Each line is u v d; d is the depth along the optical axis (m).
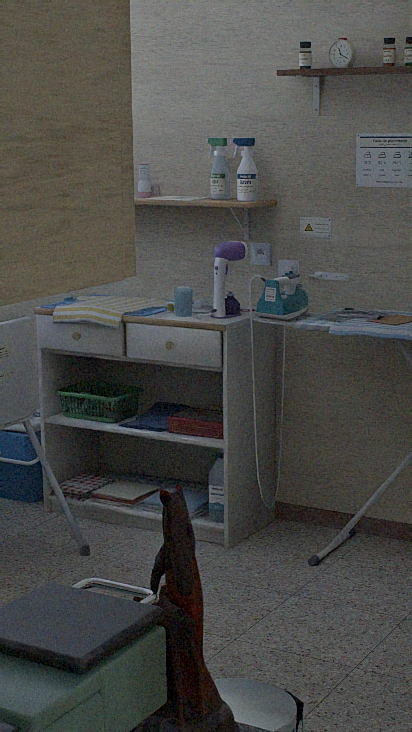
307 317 4.344
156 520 4.631
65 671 1.023
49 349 4.714
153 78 4.698
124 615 1.097
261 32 4.429
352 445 4.559
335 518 4.644
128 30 0.927
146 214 4.833
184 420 4.503
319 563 4.296
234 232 4.644
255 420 4.361
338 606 3.917
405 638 3.673
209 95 4.587
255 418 4.359
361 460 4.552
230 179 4.610
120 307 4.614
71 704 0.988
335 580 4.137
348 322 4.103
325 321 4.137
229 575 4.192
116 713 1.050
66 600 1.133
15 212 0.828
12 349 4.114
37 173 0.845
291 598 3.987
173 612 1.250
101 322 4.512
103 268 0.926
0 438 5.005
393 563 4.289
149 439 5.011
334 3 4.265
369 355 4.453
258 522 4.653
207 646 3.631
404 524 4.500
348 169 4.357
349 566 4.265
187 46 4.596
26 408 4.213
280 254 4.561
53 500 4.851
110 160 0.921
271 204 4.488
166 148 4.728
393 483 4.502
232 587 4.085
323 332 4.531
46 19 0.837
